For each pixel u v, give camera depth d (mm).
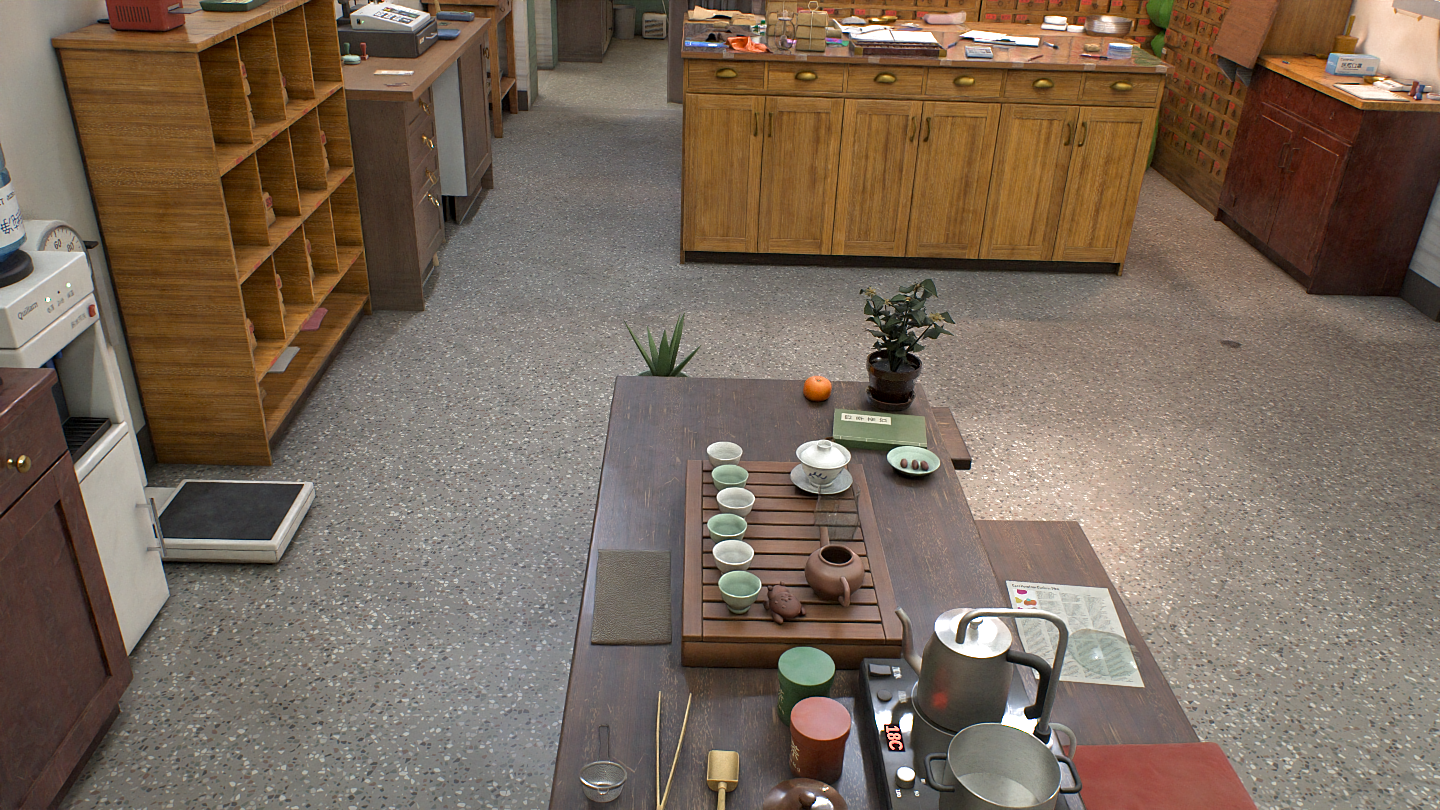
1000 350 4392
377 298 4510
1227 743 2525
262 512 3066
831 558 1739
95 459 2454
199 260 3117
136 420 3312
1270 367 4337
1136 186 4952
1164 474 3581
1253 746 2520
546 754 2425
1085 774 1778
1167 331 4618
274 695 2557
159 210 3047
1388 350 4522
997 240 5069
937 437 2281
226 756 2389
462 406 3827
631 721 1535
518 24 7374
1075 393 4077
